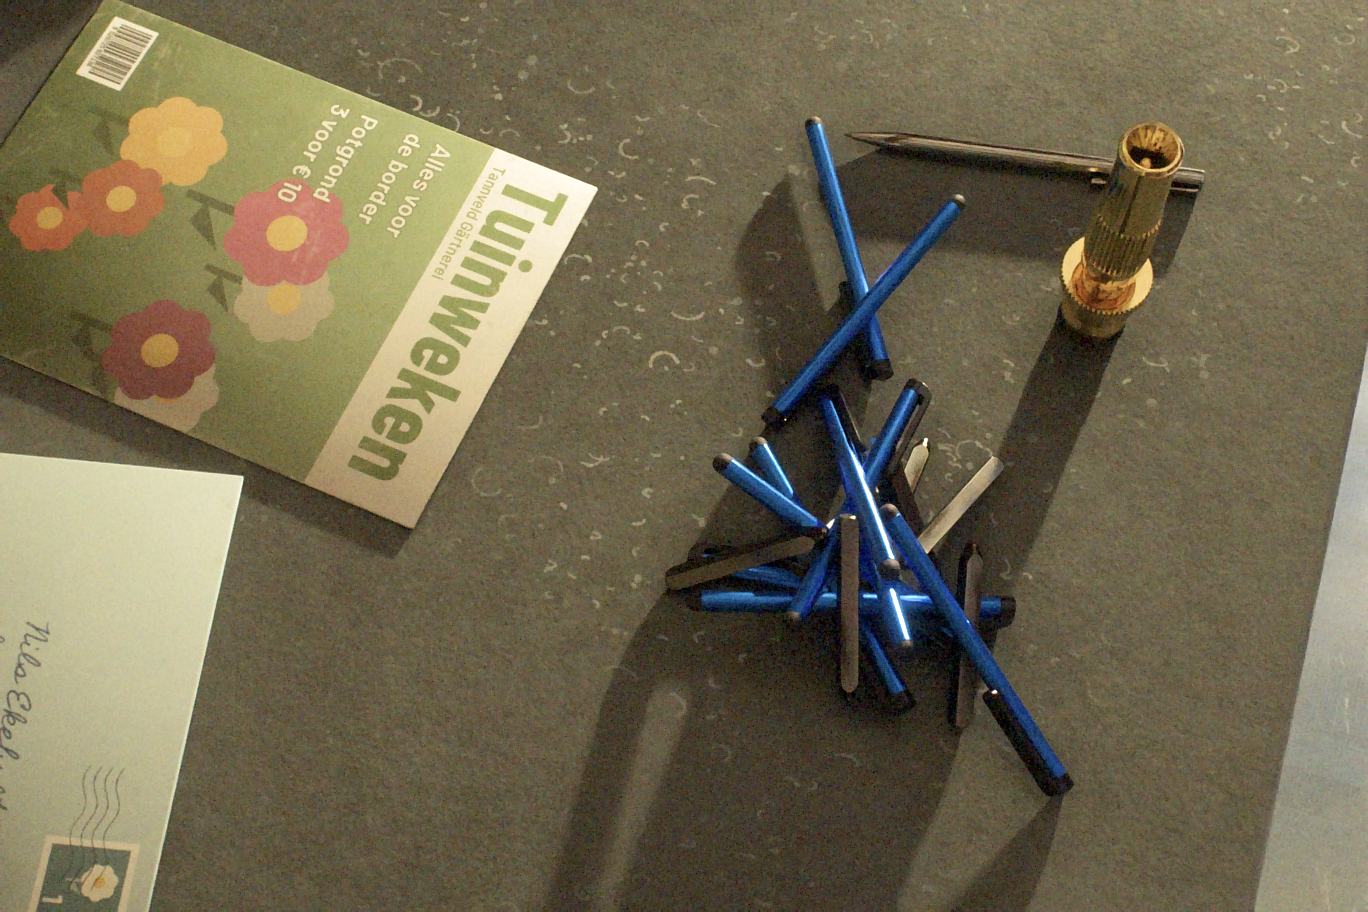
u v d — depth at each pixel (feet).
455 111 2.607
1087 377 2.469
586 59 2.647
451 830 2.212
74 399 2.419
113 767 2.225
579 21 2.672
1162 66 2.667
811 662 2.305
